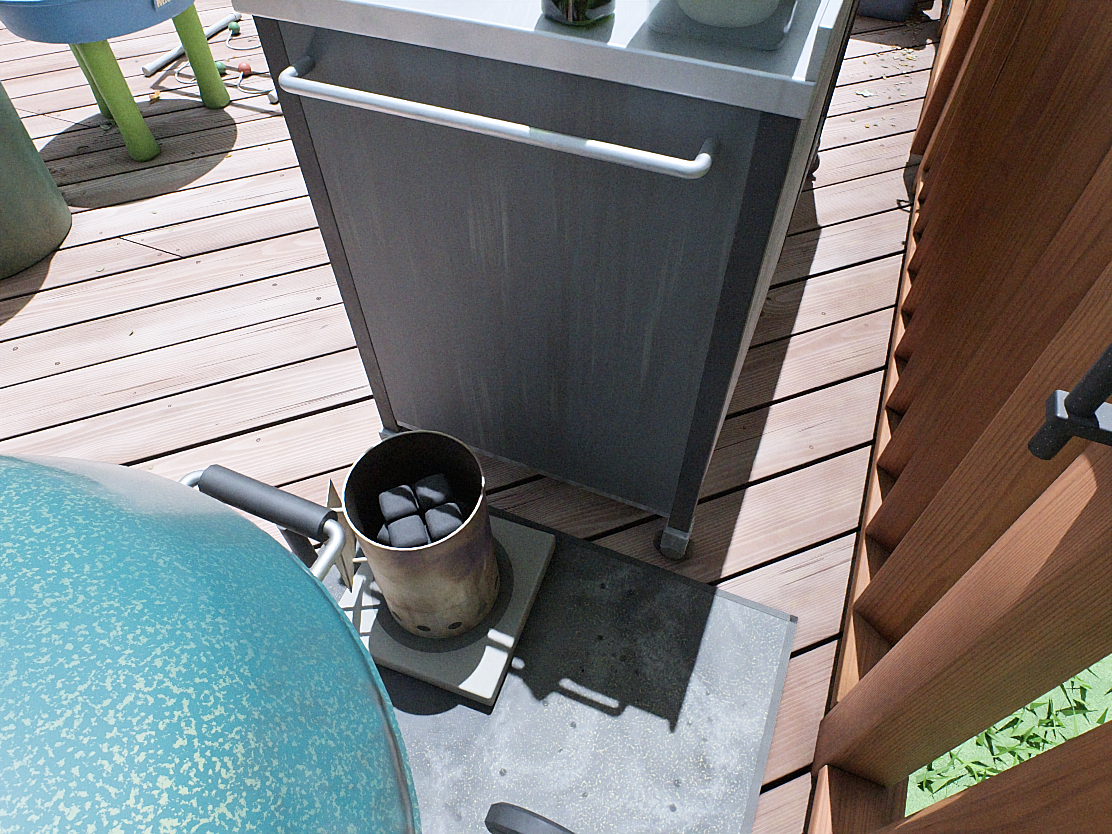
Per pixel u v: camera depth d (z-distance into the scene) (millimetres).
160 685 285
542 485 1383
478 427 1214
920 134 1951
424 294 1009
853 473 1396
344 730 337
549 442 1163
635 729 1097
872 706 865
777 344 1617
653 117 678
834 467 1405
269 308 1702
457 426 1239
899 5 2643
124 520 351
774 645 1178
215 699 294
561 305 917
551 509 1350
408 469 1093
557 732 1094
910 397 1334
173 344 1632
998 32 1487
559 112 714
